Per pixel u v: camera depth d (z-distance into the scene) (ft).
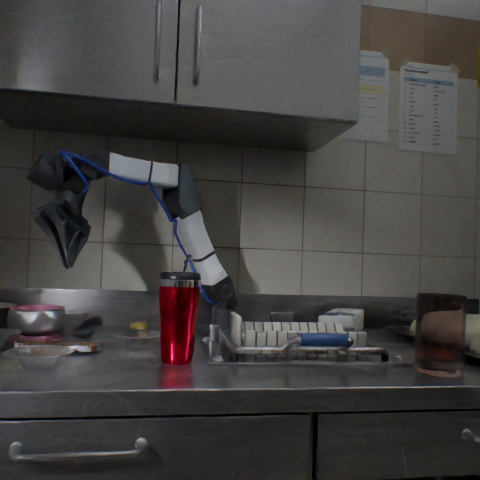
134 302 4.482
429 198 5.152
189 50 3.582
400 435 2.620
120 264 4.563
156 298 4.519
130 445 2.366
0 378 2.472
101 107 3.676
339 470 2.554
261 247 4.811
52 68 3.405
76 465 2.319
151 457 2.383
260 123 3.944
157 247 4.629
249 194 4.802
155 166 3.745
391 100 5.102
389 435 2.609
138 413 2.358
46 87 3.395
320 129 4.055
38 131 4.462
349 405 2.552
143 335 3.683
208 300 4.170
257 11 3.682
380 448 2.598
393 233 5.068
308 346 3.082
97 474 2.335
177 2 3.575
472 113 5.270
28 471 2.280
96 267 4.524
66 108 3.736
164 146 4.664
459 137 5.238
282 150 4.874
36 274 4.428
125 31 3.502
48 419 2.312
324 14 3.779
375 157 5.053
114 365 2.853
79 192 3.328
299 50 3.735
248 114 3.712
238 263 4.769
